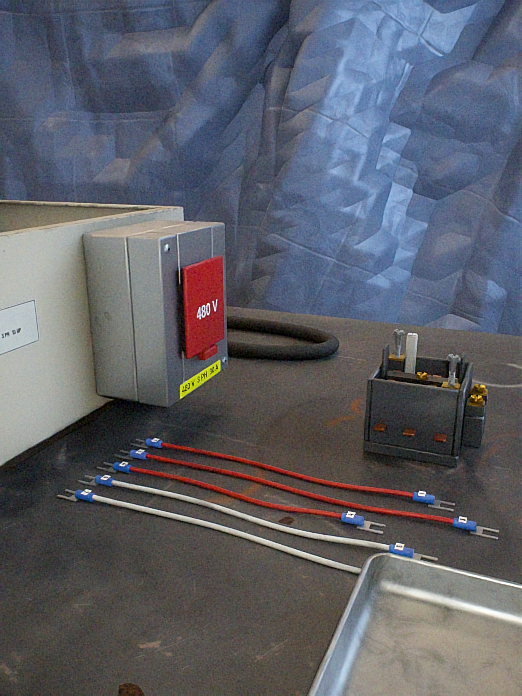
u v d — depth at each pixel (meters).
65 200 2.452
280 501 0.413
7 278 0.403
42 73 2.367
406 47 1.966
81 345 0.479
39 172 2.460
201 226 0.502
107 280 0.466
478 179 1.999
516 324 2.039
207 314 0.500
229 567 0.348
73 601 0.322
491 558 0.356
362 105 1.922
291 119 1.931
